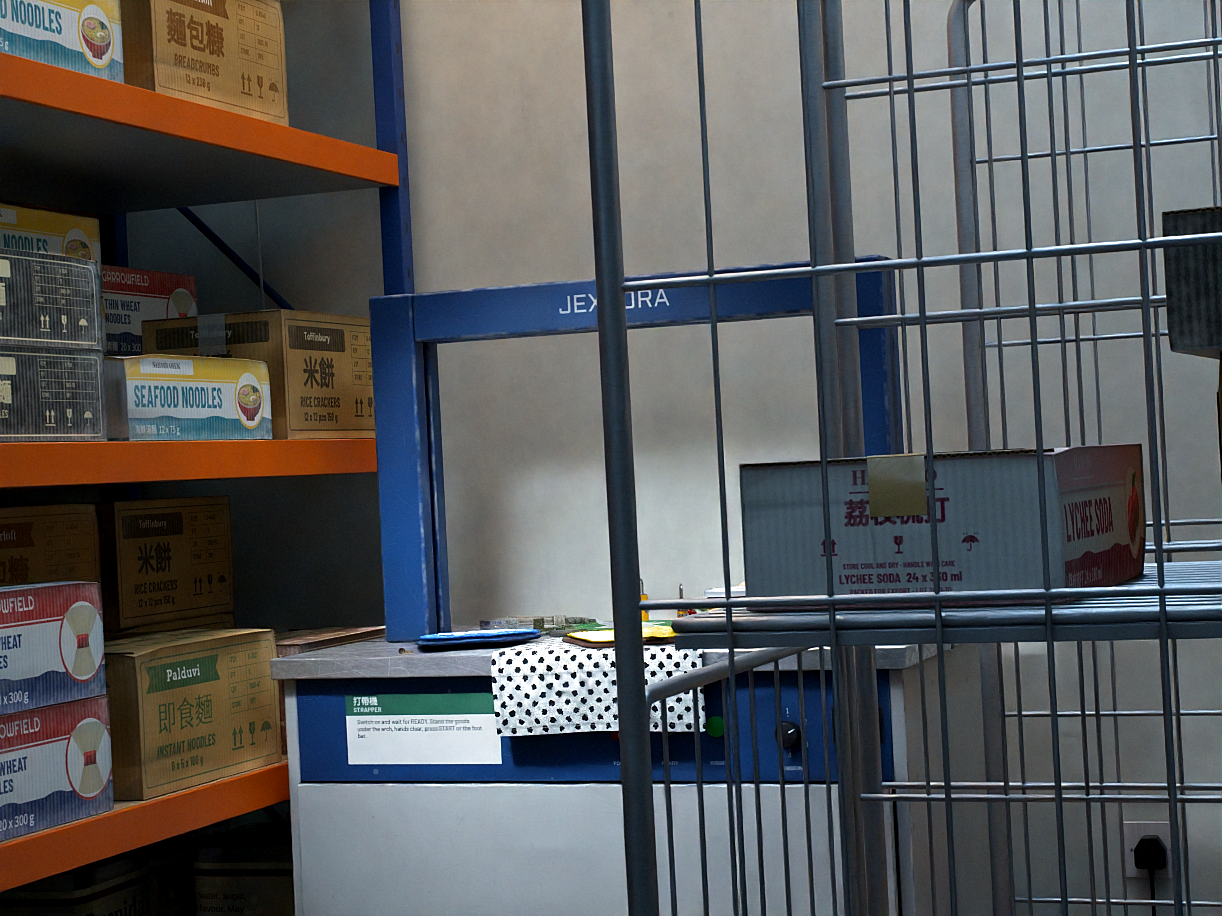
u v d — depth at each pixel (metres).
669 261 3.767
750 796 3.021
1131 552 2.079
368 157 3.703
